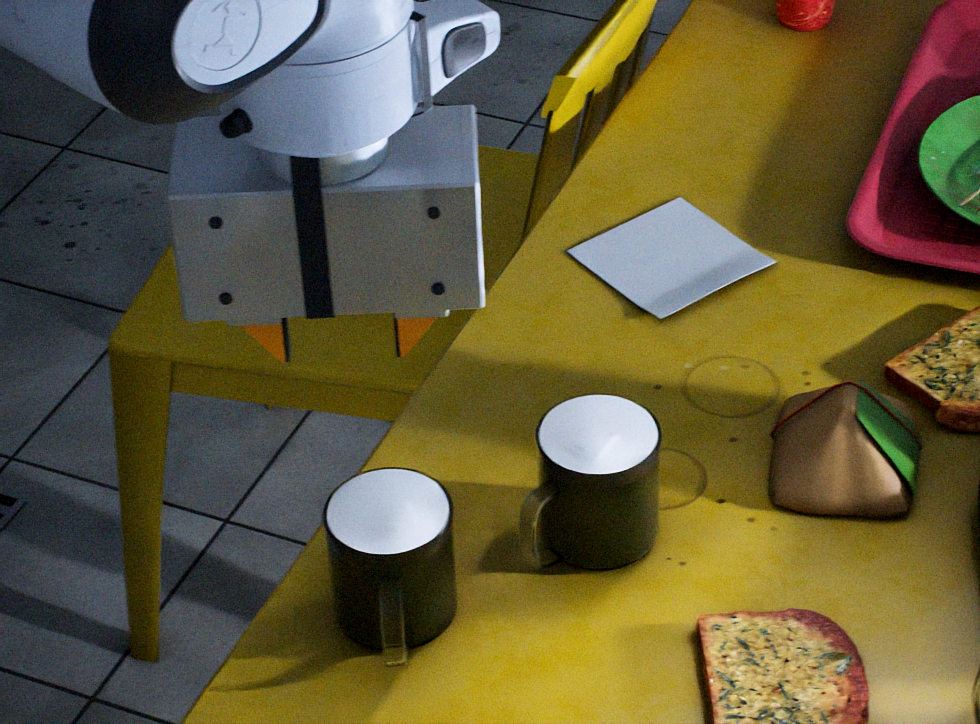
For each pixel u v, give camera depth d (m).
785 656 1.520
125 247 3.182
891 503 1.629
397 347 1.106
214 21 0.881
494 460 1.696
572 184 1.964
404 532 1.500
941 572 1.594
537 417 1.732
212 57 0.888
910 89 2.019
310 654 1.551
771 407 1.733
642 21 2.108
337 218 1.026
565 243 1.899
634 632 1.558
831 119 2.028
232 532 2.736
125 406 2.363
